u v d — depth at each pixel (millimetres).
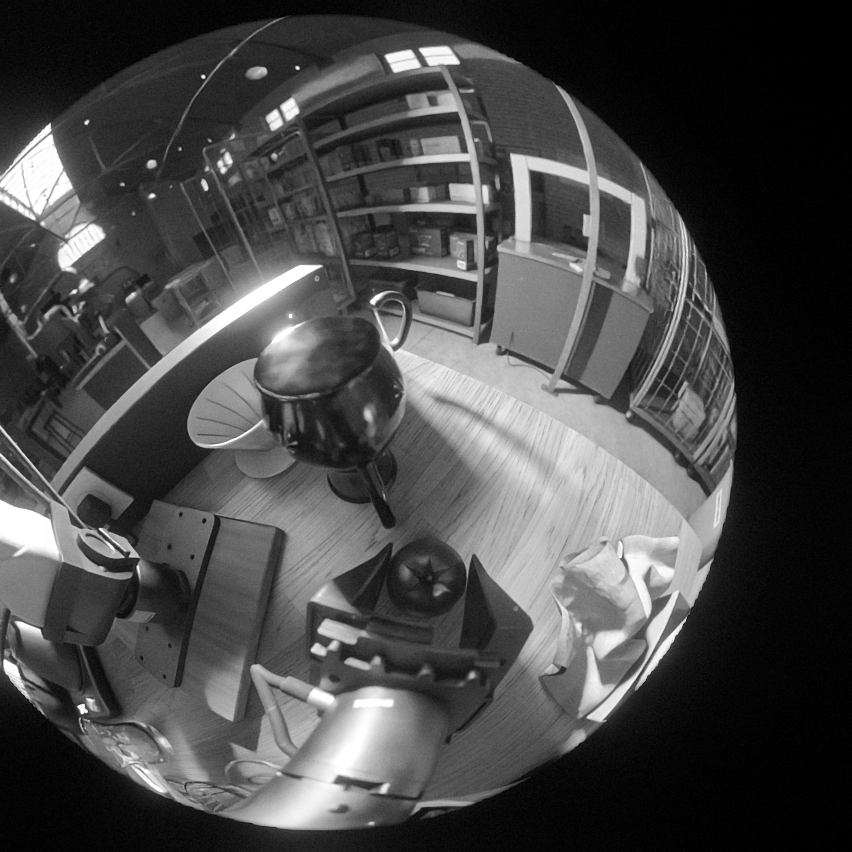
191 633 162
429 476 220
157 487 287
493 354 1463
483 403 248
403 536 195
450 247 1382
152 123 2242
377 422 125
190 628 164
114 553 119
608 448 813
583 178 325
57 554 72
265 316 285
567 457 178
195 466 317
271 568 200
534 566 139
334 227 1601
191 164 5866
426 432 250
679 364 643
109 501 232
